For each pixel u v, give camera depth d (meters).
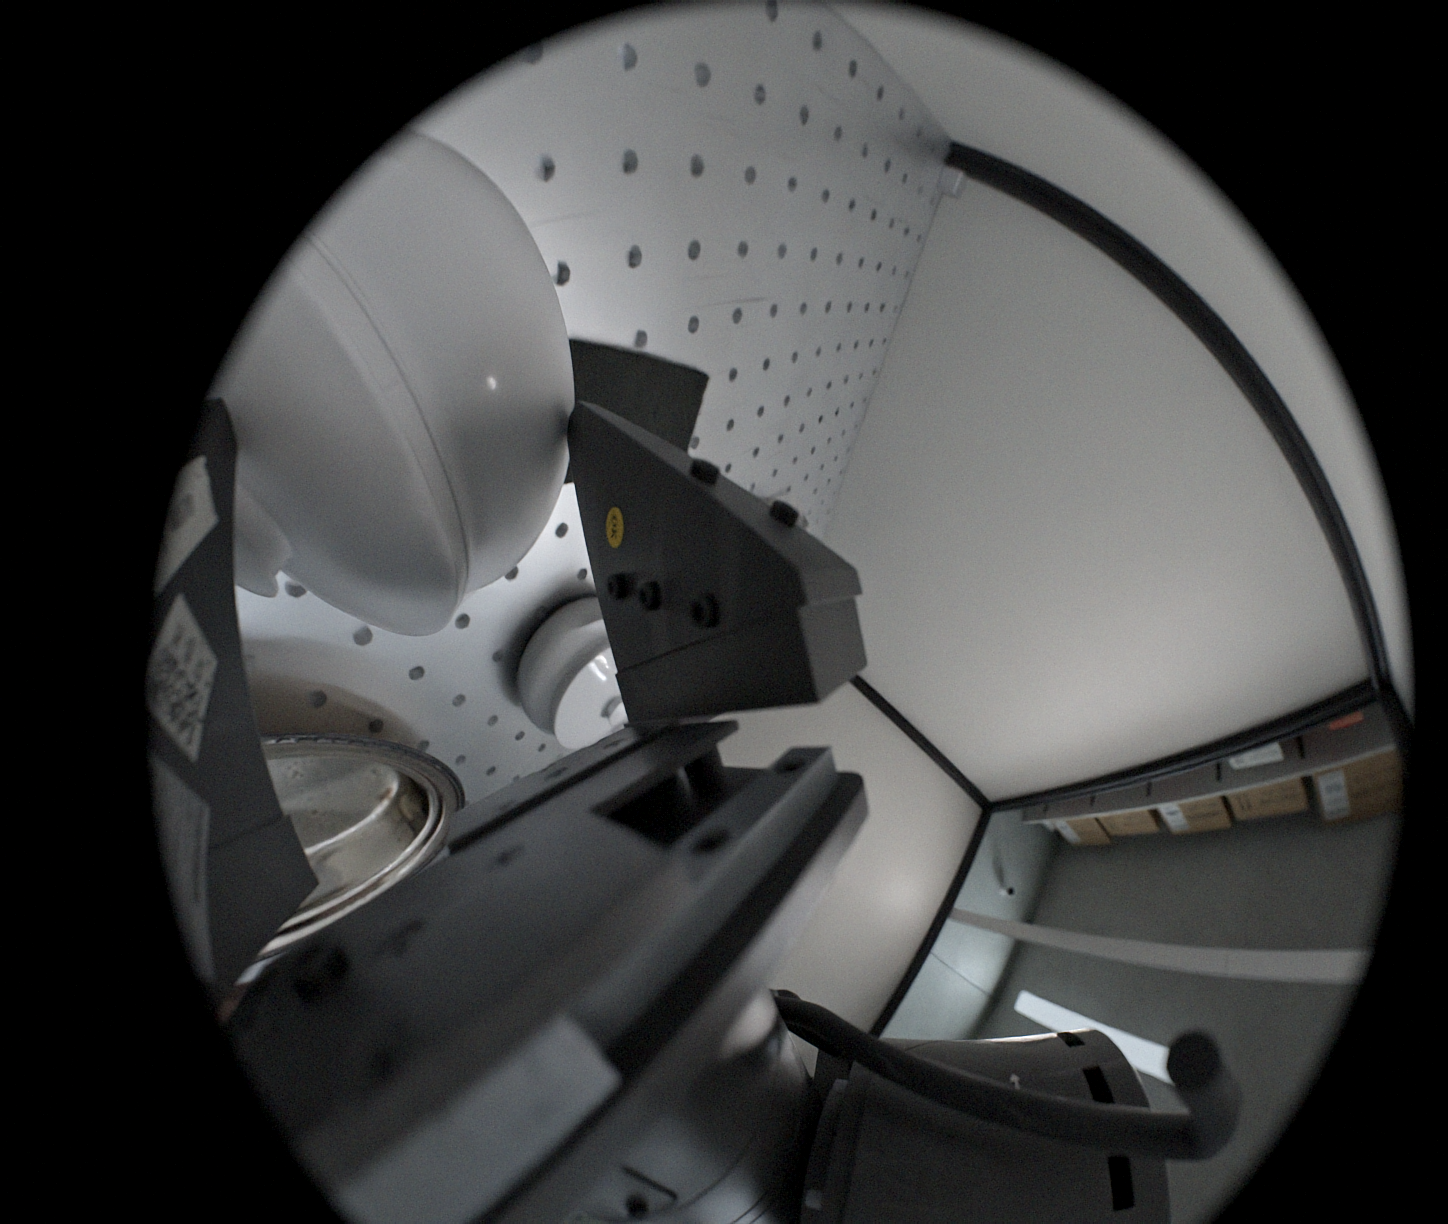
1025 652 0.603
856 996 0.788
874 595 0.816
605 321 0.128
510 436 0.053
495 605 0.194
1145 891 1.154
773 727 1.019
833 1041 0.051
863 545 0.730
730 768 0.080
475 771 0.256
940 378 0.377
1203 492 0.201
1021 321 0.247
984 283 0.239
